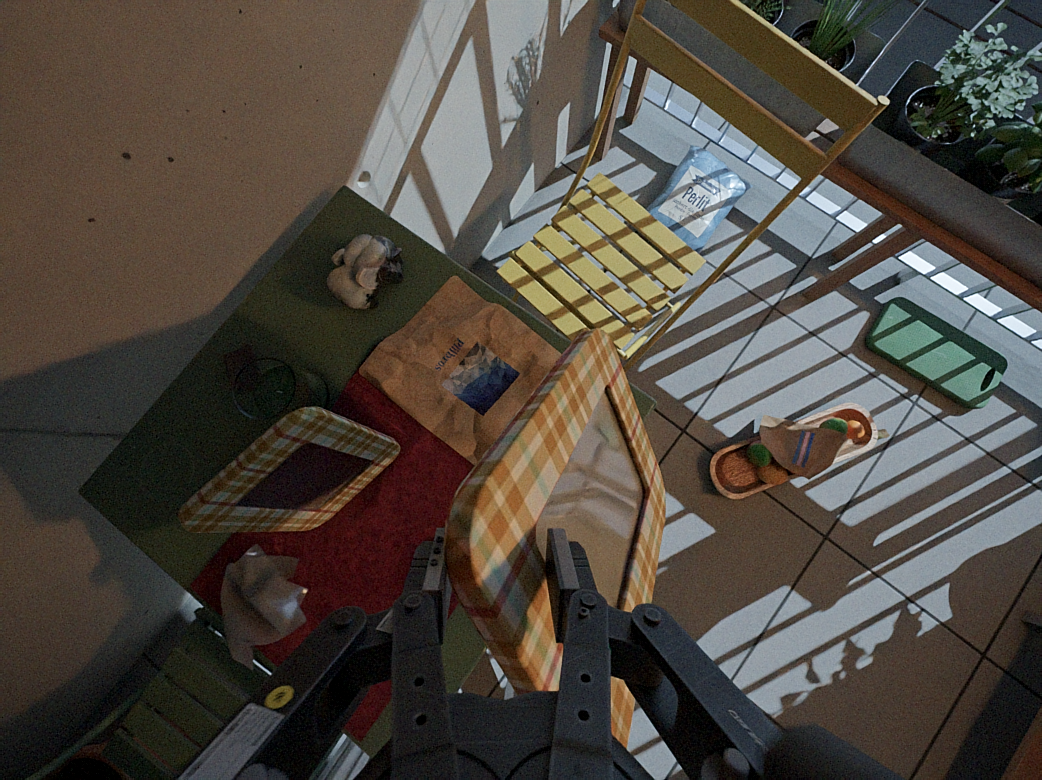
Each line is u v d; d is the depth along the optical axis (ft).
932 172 2.794
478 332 1.978
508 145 3.648
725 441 4.217
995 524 4.013
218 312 2.297
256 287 2.129
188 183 1.767
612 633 0.414
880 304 4.402
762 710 3.811
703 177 4.409
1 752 3.218
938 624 3.885
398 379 1.973
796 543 4.038
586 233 3.027
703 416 4.264
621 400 0.981
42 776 2.343
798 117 3.076
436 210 3.381
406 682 0.321
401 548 1.882
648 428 4.261
